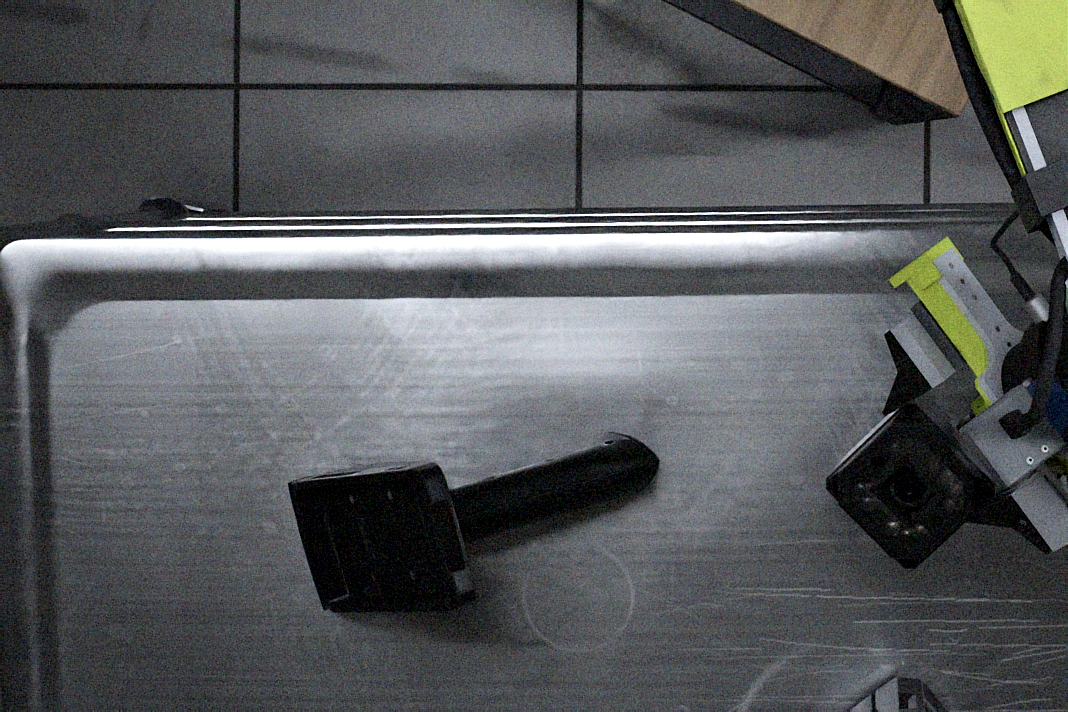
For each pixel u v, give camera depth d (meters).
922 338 1.488
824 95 2.522
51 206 2.522
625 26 2.522
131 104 2.522
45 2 2.522
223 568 1.737
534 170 2.522
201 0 2.522
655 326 1.737
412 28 2.522
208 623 1.737
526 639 1.737
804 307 1.737
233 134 2.523
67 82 2.522
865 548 1.737
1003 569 1.737
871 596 1.737
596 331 1.737
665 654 1.737
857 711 1.706
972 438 1.357
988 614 1.737
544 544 1.737
